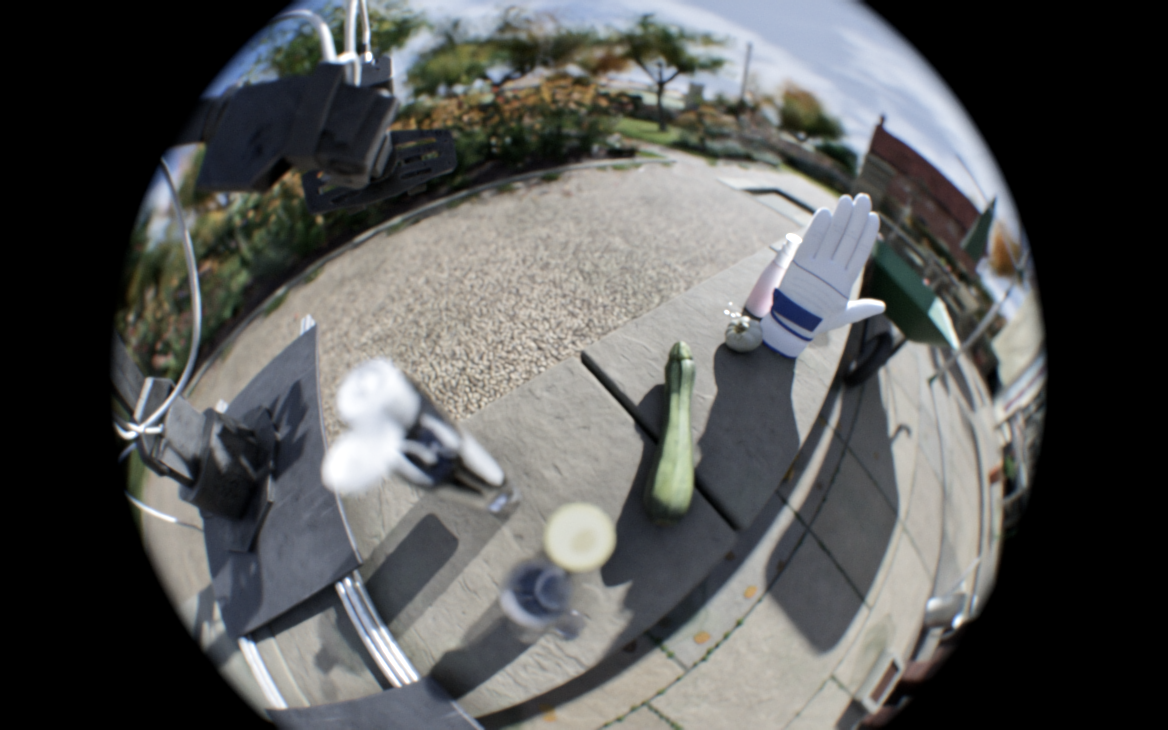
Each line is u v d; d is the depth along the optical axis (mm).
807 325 243
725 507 199
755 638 420
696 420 246
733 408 253
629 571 172
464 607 149
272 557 111
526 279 1108
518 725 289
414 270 1198
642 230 1403
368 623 111
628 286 1082
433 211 1703
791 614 438
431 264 1219
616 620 148
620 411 253
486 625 142
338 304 1082
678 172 2417
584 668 124
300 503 153
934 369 993
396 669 91
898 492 575
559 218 1481
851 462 702
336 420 709
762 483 206
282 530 132
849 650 262
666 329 315
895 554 423
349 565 133
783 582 510
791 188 3141
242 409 201
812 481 686
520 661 126
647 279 1116
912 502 523
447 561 171
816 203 2856
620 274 1132
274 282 1289
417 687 83
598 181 1984
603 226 1416
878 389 896
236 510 108
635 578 168
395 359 861
